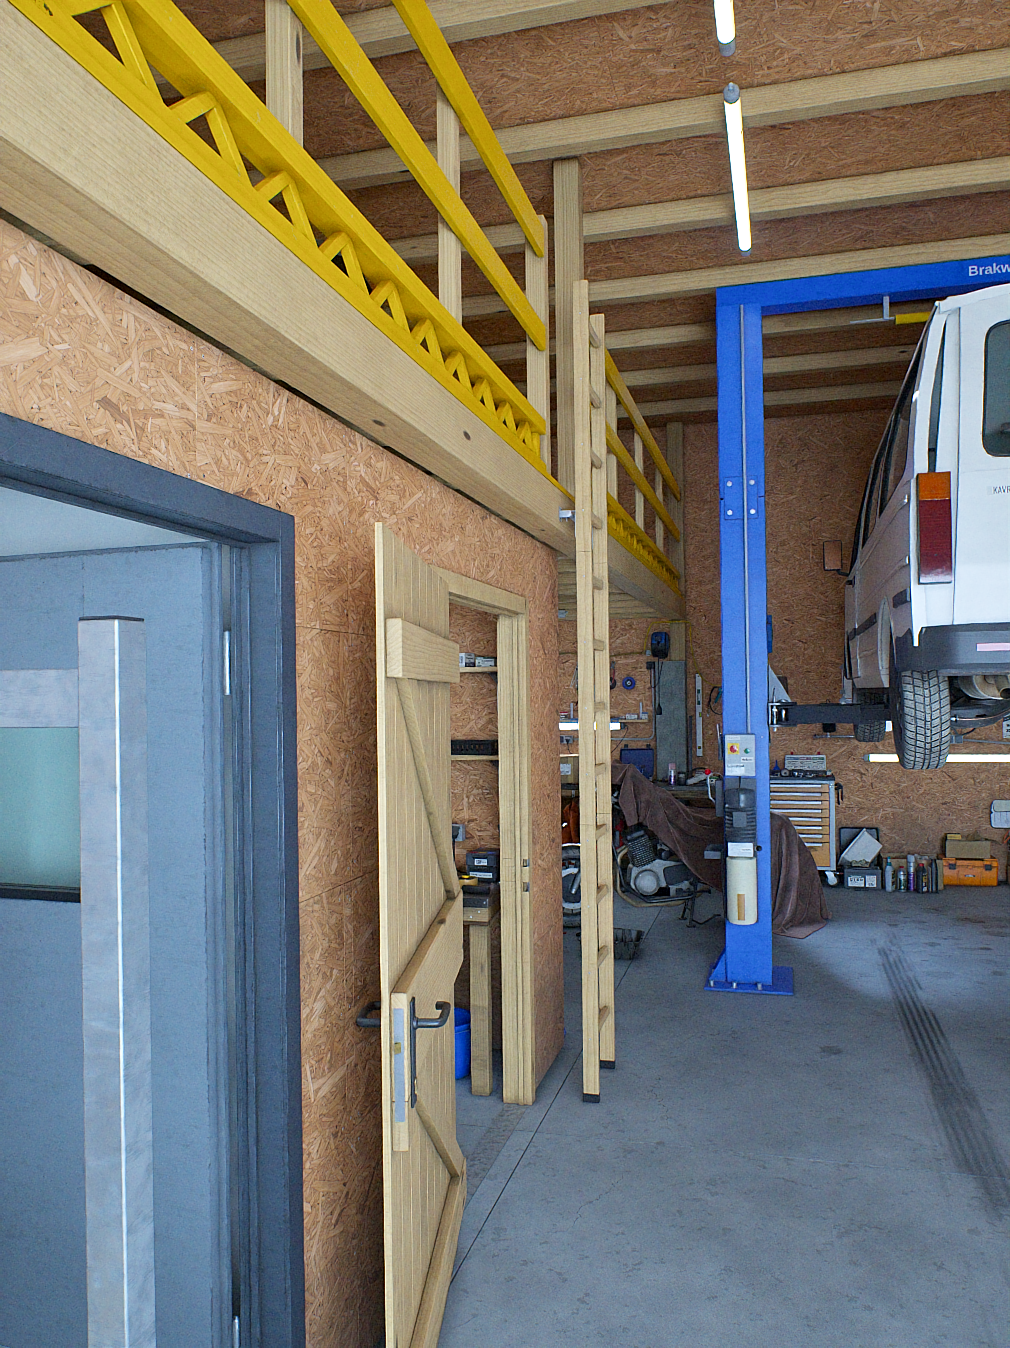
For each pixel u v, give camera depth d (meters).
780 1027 5.126
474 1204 3.386
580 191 4.831
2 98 1.203
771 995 5.668
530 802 4.259
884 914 7.657
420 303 2.720
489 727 4.885
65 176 1.310
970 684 4.240
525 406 3.799
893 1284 2.889
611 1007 4.599
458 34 3.685
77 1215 2.287
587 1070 4.225
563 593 7.011
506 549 3.996
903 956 6.447
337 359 2.115
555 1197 3.426
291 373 2.120
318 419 2.384
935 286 5.663
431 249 5.557
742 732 5.860
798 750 9.346
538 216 4.141
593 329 4.480
